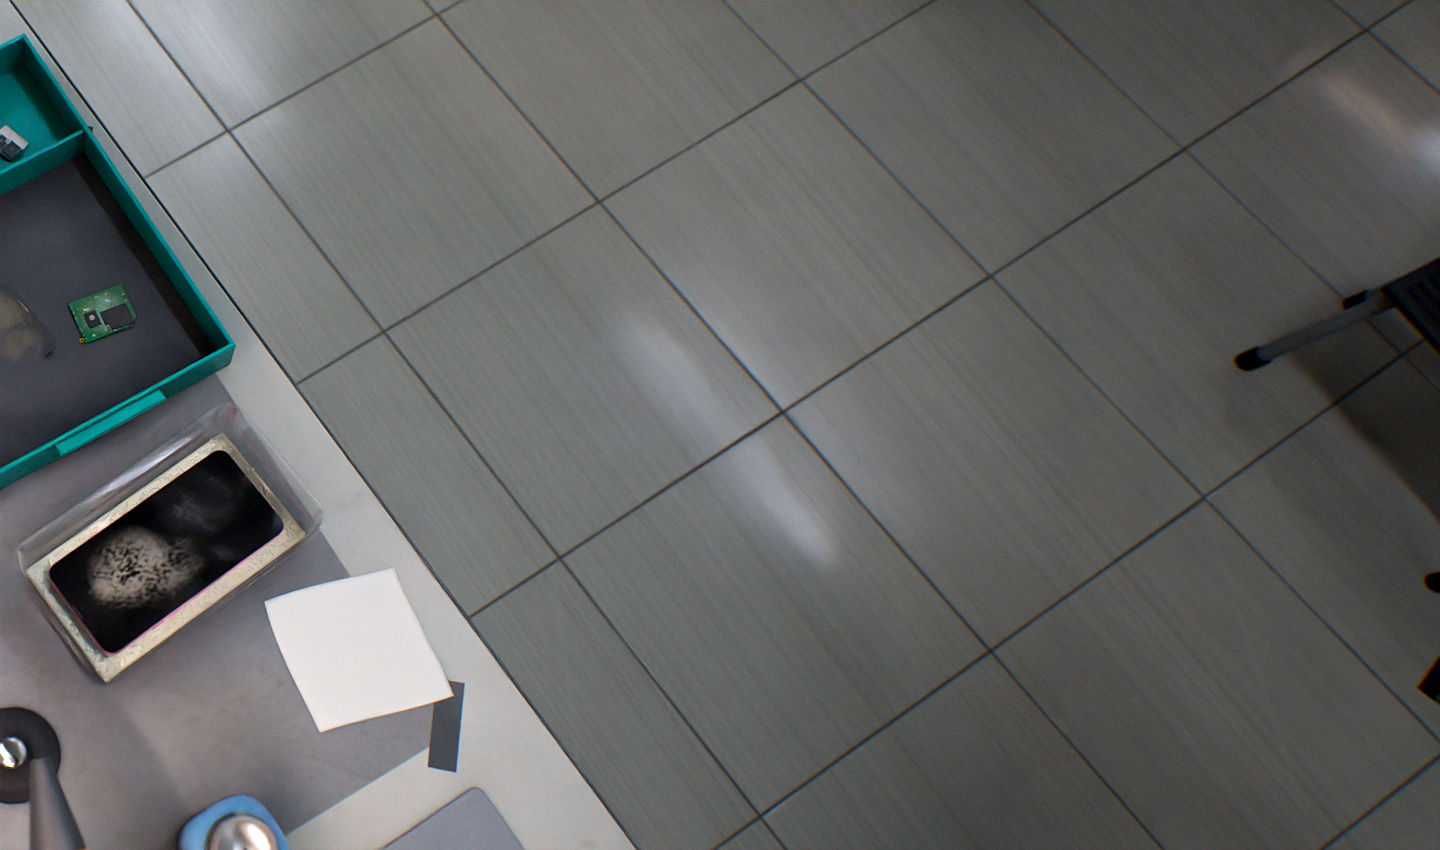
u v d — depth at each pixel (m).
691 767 1.595
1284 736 1.595
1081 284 1.801
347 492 0.826
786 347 1.777
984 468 1.715
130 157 1.894
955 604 1.656
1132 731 1.600
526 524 1.700
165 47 1.955
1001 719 1.607
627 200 1.856
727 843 1.564
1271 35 1.931
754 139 1.886
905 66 1.923
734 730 1.609
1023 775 1.585
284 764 0.771
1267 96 1.896
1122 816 1.567
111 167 0.867
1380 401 1.737
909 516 1.695
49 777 0.634
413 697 0.782
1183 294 1.793
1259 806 1.569
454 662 0.789
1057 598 1.656
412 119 1.907
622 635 1.650
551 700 1.624
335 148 1.893
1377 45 1.921
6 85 0.928
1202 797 1.573
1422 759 1.584
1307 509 1.689
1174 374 1.755
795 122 1.894
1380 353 1.760
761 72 1.923
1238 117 1.885
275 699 0.784
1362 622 1.640
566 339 1.786
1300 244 1.816
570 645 1.647
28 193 0.897
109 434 0.842
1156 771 1.584
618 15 1.961
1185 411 1.737
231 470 0.807
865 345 1.776
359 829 0.758
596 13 1.963
